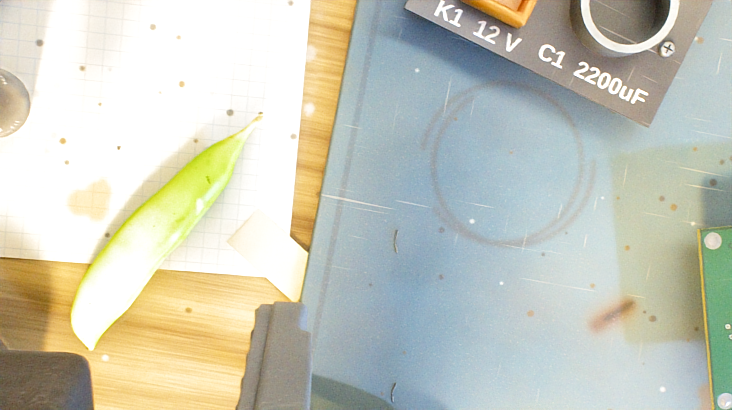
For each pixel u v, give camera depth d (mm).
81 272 265
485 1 246
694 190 276
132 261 253
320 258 268
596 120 272
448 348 273
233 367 271
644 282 276
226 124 265
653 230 276
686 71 273
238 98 265
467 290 272
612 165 273
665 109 273
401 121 267
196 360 270
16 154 261
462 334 273
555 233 273
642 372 278
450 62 267
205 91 264
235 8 263
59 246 264
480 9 252
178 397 270
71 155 262
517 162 271
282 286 269
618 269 276
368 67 265
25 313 265
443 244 271
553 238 273
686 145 275
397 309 271
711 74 274
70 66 260
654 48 259
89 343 259
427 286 271
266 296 270
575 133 271
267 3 263
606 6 257
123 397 269
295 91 266
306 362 170
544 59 256
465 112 268
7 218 262
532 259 273
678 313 278
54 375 117
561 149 271
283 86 265
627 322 277
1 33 258
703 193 276
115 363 268
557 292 275
